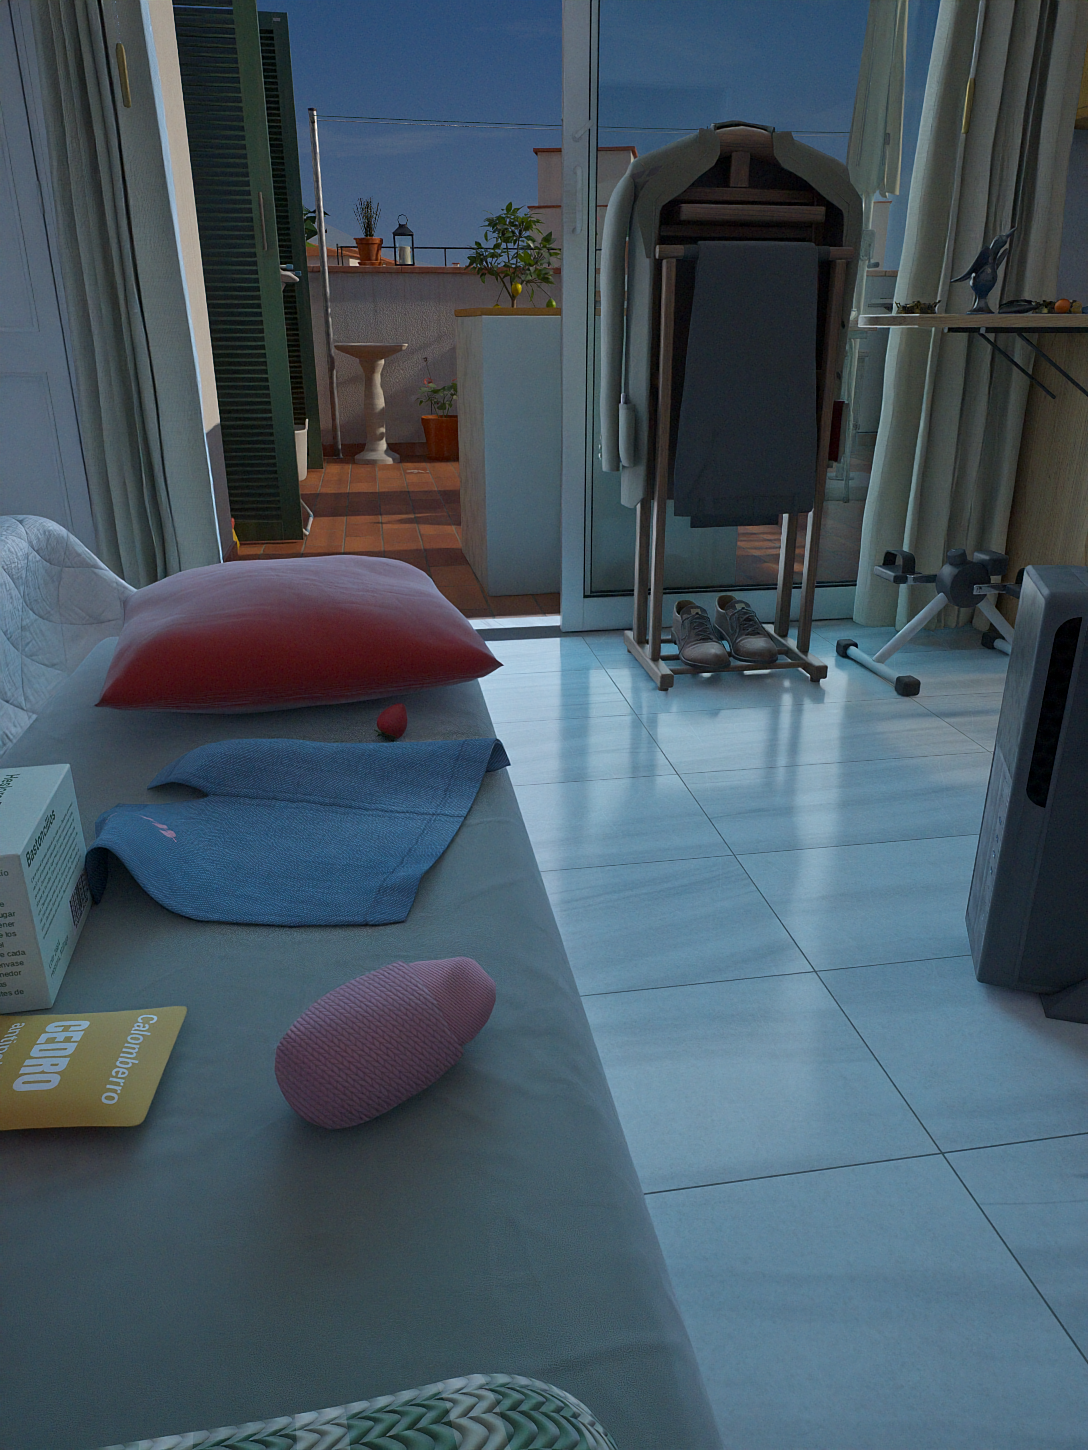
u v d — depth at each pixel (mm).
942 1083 1071
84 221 1960
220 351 3448
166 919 538
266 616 781
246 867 585
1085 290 2504
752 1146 989
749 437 2106
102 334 2034
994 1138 999
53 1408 298
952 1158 975
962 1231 896
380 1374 307
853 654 2395
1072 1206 922
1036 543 2426
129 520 2180
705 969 1260
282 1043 395
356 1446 216
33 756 740
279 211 5060
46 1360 312
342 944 516
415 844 609
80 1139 394
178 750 756
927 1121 1020
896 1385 766
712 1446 290
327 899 551
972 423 2422
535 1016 461
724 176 2116
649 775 1802
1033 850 1131
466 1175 377
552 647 2515
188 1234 354
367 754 694
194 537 2190
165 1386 304
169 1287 335
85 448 2135
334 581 856
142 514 2193
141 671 733
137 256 1984
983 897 1219
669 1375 305
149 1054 424
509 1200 366
